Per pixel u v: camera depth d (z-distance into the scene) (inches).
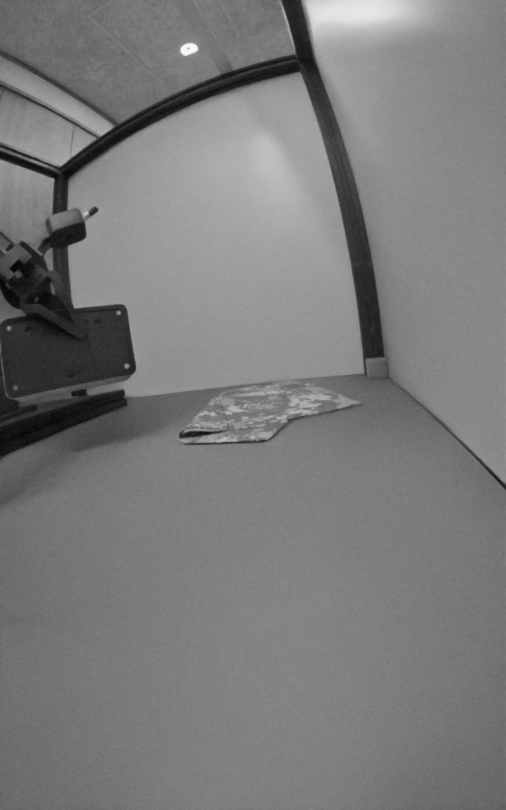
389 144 7.02
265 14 14.75
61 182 22.91
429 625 2.24
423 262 7.86
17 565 3.64
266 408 13.55
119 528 5.13
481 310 4.81
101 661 2.11
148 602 3.19
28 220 24.72
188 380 26.45
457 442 6.77
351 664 2.04
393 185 8.44
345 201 17.20
